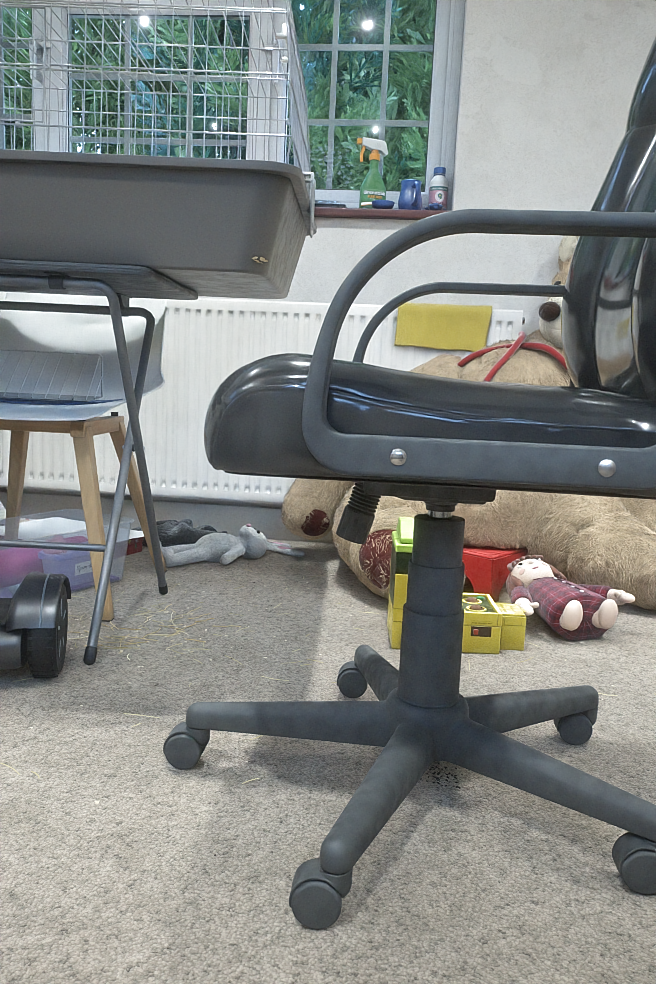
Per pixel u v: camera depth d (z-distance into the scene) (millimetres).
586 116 2390
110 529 1577
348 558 2045
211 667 1495
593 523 2011
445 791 1088
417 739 1002
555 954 790
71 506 2704
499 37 2385
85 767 1108
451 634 1037
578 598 1722
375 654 1324
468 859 937
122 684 1398
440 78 2568
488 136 2425
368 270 721
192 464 2571
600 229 711
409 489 996
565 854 957
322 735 1082
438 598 1029
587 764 1184
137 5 1323
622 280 1005
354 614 1864
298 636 1692
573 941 810
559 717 1195
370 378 801
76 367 2091
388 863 922
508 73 2396
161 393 2549
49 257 1408
